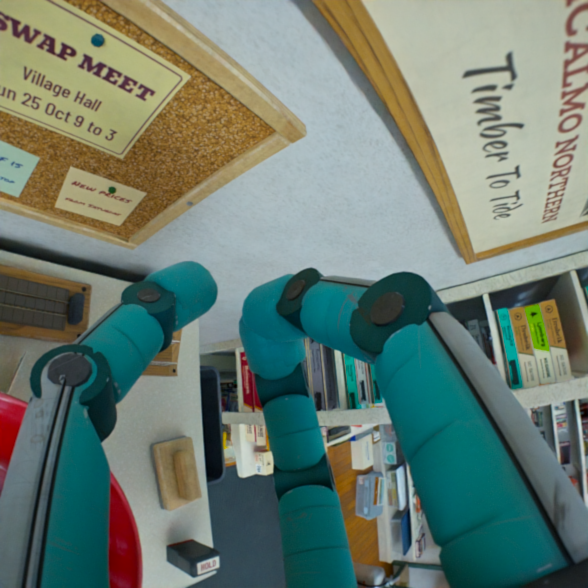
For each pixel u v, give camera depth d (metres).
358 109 0.213
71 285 0.342
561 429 1.888
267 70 0.176
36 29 0.109
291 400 0.099
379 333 0.055
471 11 0.126
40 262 0.325
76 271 0.363
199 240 0.395
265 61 0.169
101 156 0.217
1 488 0.218
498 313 0.645
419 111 0.196
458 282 0.678
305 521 0.076
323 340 0.076
